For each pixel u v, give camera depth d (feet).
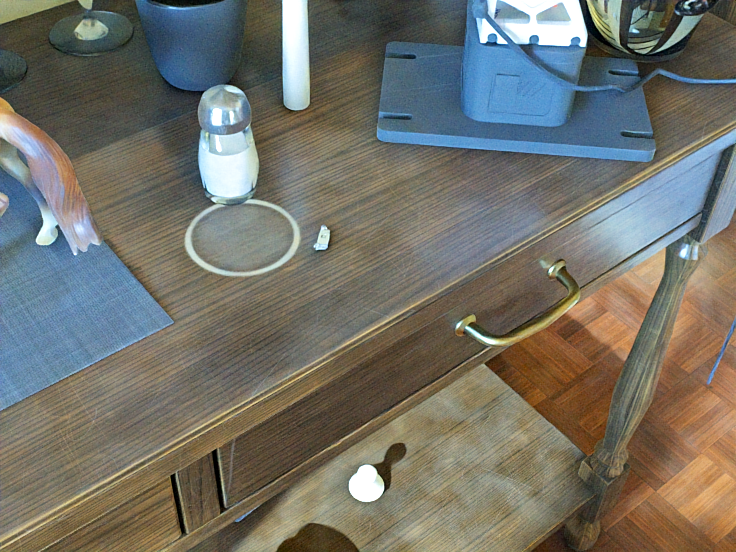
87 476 1.669
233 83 2.542
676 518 4.674
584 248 2.571
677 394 5.229
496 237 2.151
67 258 2.044
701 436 5.033
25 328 1.900
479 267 2.084
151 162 2.293
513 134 2.371
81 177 2.244
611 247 2.682
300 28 2.304
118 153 2.313
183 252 2.078
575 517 4.397
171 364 1.855
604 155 2.364
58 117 2.408
